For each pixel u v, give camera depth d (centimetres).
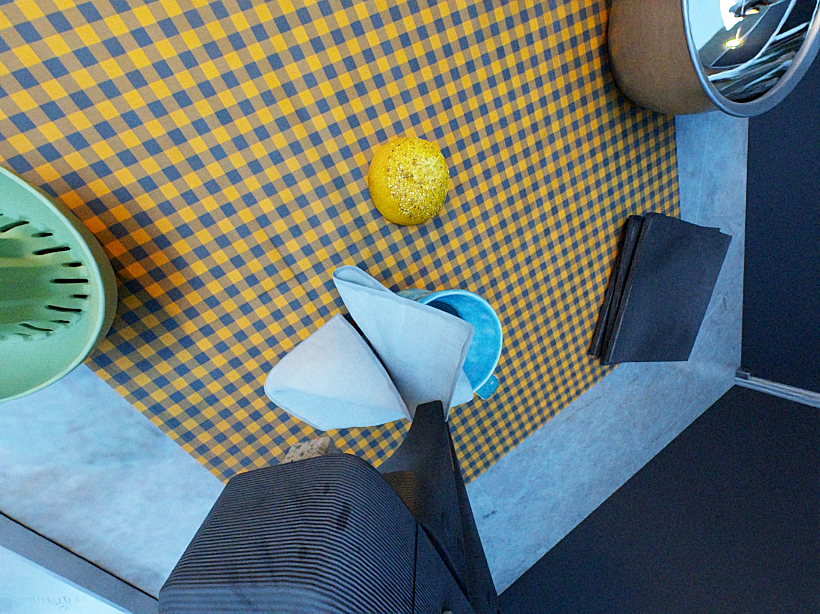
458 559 6.4
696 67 19.3
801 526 35.0
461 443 32.4
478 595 7.1
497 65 23.3
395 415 21.5
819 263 37.1
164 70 16.7
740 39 26.5
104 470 20.8
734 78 26.4
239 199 19.5
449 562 6.0
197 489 23.5
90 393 19.4
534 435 36.7
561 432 38.4
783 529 35.5
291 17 18.1
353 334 19.7
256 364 22.6
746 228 41.3
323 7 18.5
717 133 34.5
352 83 20.1
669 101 23.5
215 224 19.4
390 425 28.4
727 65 27.0
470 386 19.0
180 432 21.9
